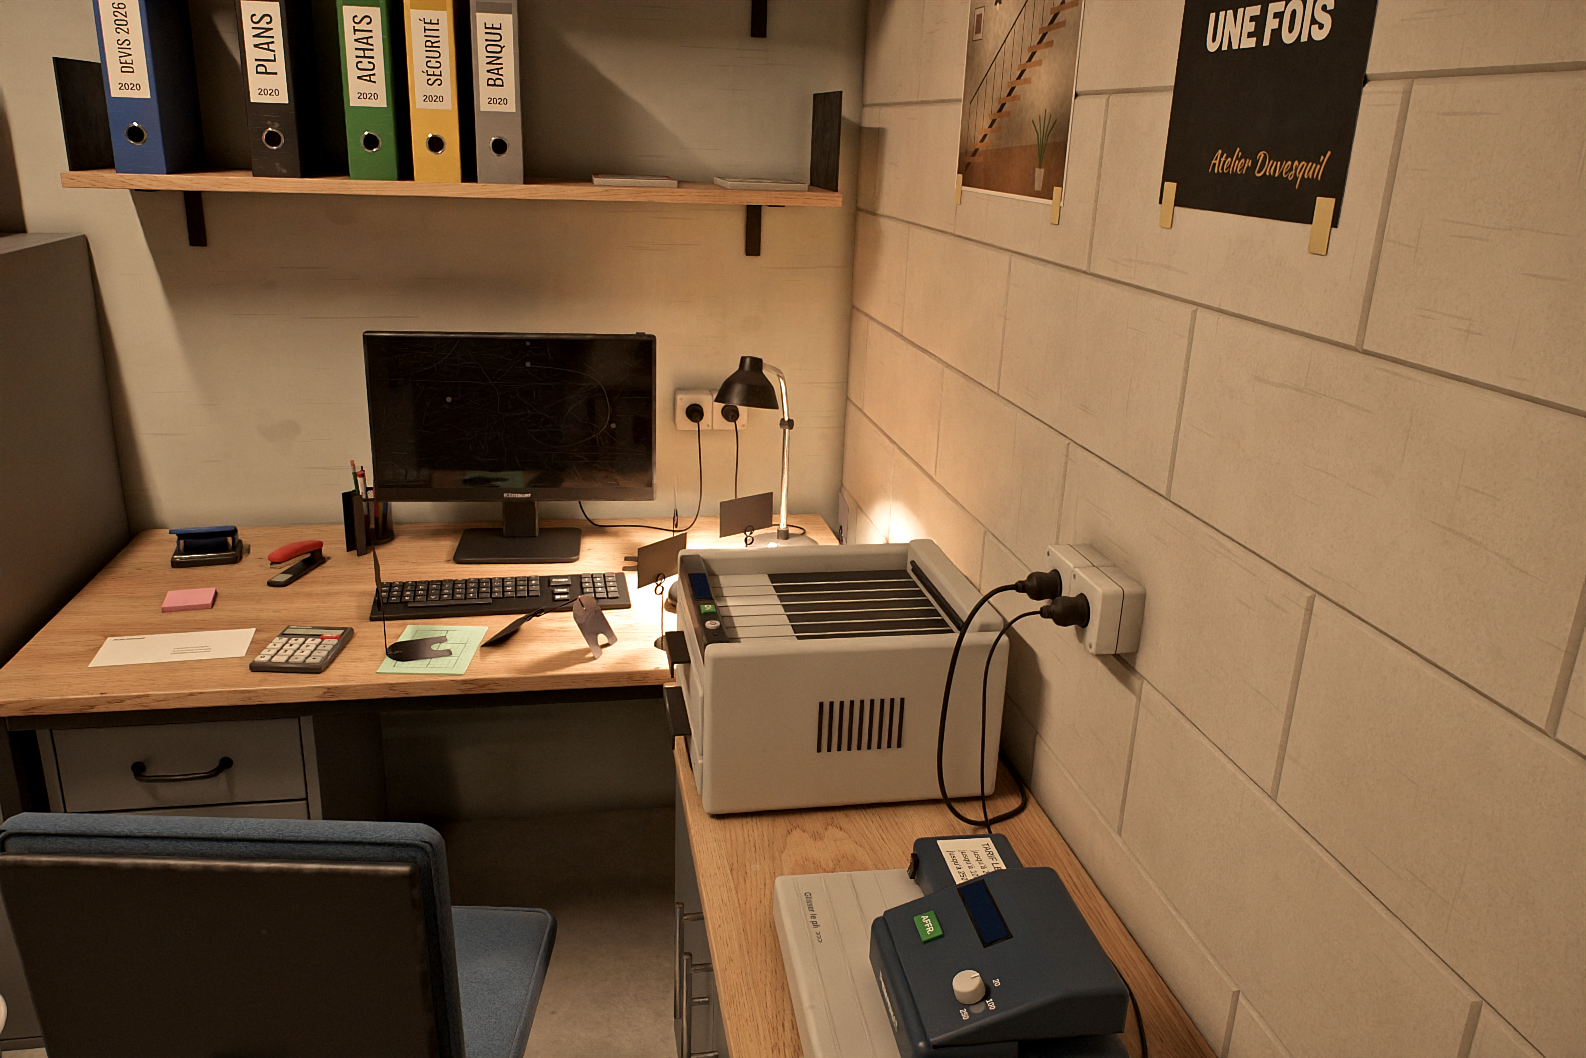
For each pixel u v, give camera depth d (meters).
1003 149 1.627
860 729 1.477
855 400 2.493
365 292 2.331
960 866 1.239
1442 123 0.820
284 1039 1.191
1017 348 1.597
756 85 2.339
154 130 1.916
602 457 2.296
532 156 2.307
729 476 2.587
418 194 2.011
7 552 1.867
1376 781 0.904
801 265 2.469
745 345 2.501
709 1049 1.499
